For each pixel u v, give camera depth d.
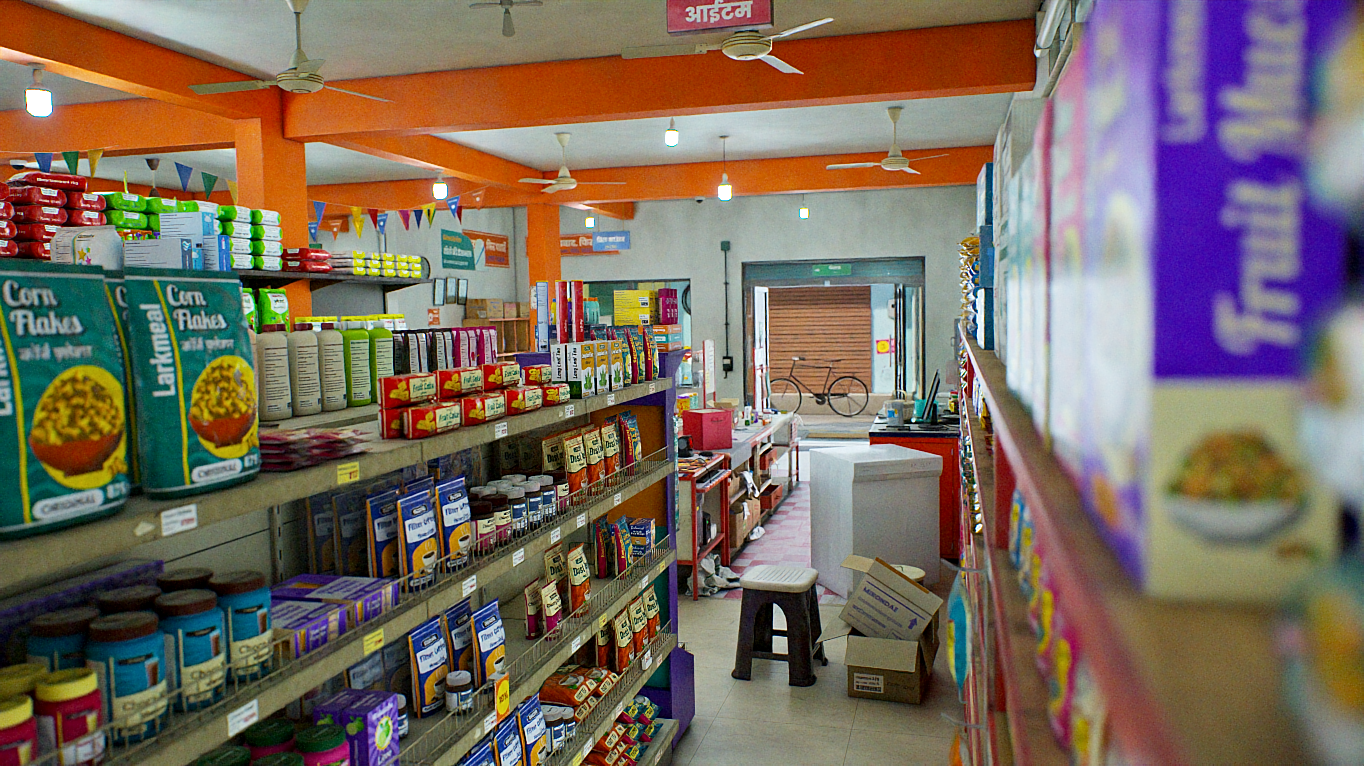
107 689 1.396
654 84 5.906
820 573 6.616
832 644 5.434
